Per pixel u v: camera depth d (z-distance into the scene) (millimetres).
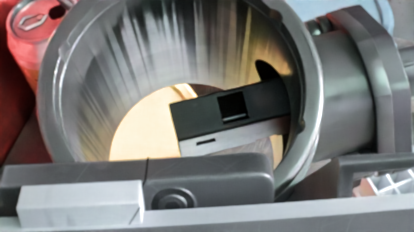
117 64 263
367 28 250
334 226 128
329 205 134
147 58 277
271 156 559
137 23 242
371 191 491
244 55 264
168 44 271
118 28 237
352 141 245
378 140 244
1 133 596
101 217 131
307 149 201
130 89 296
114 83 275
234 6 228
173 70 300
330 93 237
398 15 729
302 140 201
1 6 563
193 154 264
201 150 261
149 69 289
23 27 527
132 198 130
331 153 249
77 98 236
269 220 130
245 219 132
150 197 137
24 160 598
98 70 250
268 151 562
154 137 489
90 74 244
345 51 242
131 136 493
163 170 137
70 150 206
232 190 137
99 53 241
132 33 248
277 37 222
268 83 244
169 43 270
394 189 492
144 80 298
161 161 139
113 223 132
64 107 217
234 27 245
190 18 248
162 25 252
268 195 138
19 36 526
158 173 136
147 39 259
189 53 282
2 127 596
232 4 227
